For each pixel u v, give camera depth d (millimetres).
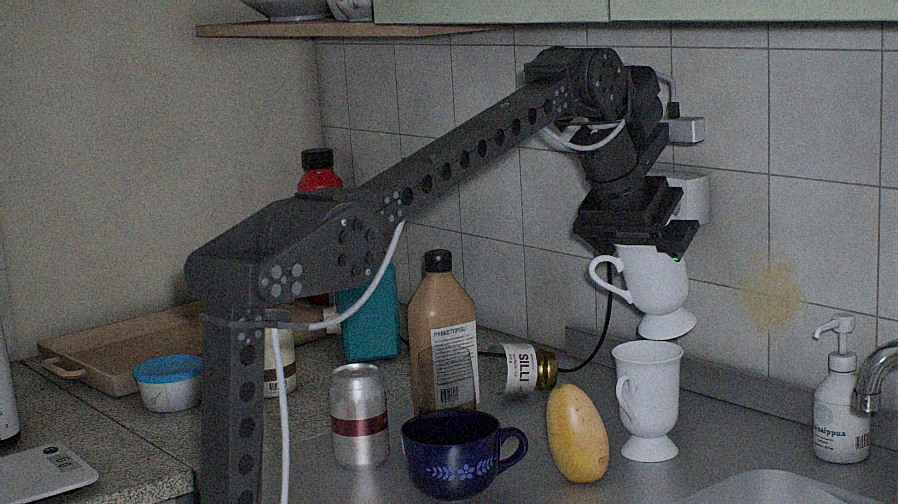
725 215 1498
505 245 1848
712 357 1559
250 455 891
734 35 1436
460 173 1039
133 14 1946
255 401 875
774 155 1423
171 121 2014
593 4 1178
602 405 1554
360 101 2086
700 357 1575
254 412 875
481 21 1315
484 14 1309
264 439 1507
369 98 2063
